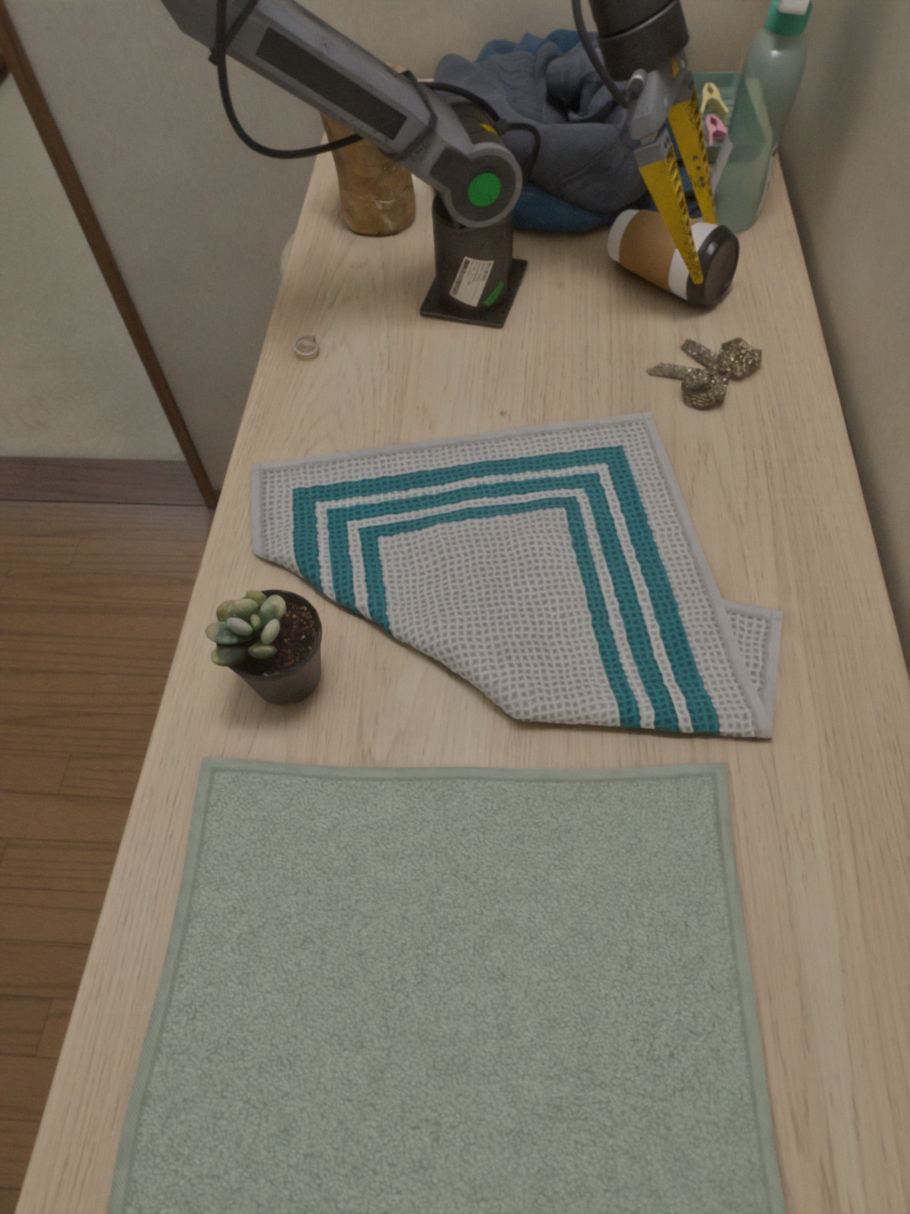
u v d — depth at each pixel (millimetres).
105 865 1322
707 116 894
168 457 1791
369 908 474
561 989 449
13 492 1747
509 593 573
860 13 695
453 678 556
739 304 752
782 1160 408
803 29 682
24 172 2412
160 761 531
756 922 468
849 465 646
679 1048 432
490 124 663
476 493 633
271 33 532
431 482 645
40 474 1772
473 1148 411
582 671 545
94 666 1518
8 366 1964
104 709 1471
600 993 447
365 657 567
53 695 1489
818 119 788
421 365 721
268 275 1243
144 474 1763
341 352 733
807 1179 404
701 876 477
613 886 477
